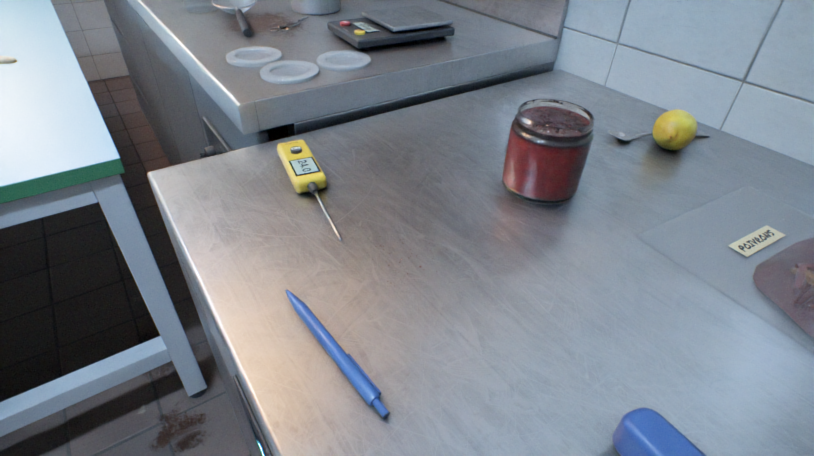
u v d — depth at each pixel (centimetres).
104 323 143.4
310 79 64.9
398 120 66.8
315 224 46.8
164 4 96.7
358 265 42.2
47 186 77.0
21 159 79.8
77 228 180.0
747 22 61.1
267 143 60.2
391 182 53.5
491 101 73.3
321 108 64.5
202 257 42.4
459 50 77.4
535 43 81.9
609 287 40.8
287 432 29.5
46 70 113.4
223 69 67.1
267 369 33.2
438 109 70.3
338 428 29.8
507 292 40.0
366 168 55.8
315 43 78.3
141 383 127.2
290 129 65.4
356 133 63.2
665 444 25.9
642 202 51.6
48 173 76.5
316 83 63.8
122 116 259.9
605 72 80.2
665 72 71.8
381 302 38.6
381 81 67.7
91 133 88.0
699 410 31.5
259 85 62.7
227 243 44.1
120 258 167.0
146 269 96.2
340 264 42.2
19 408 96.8
